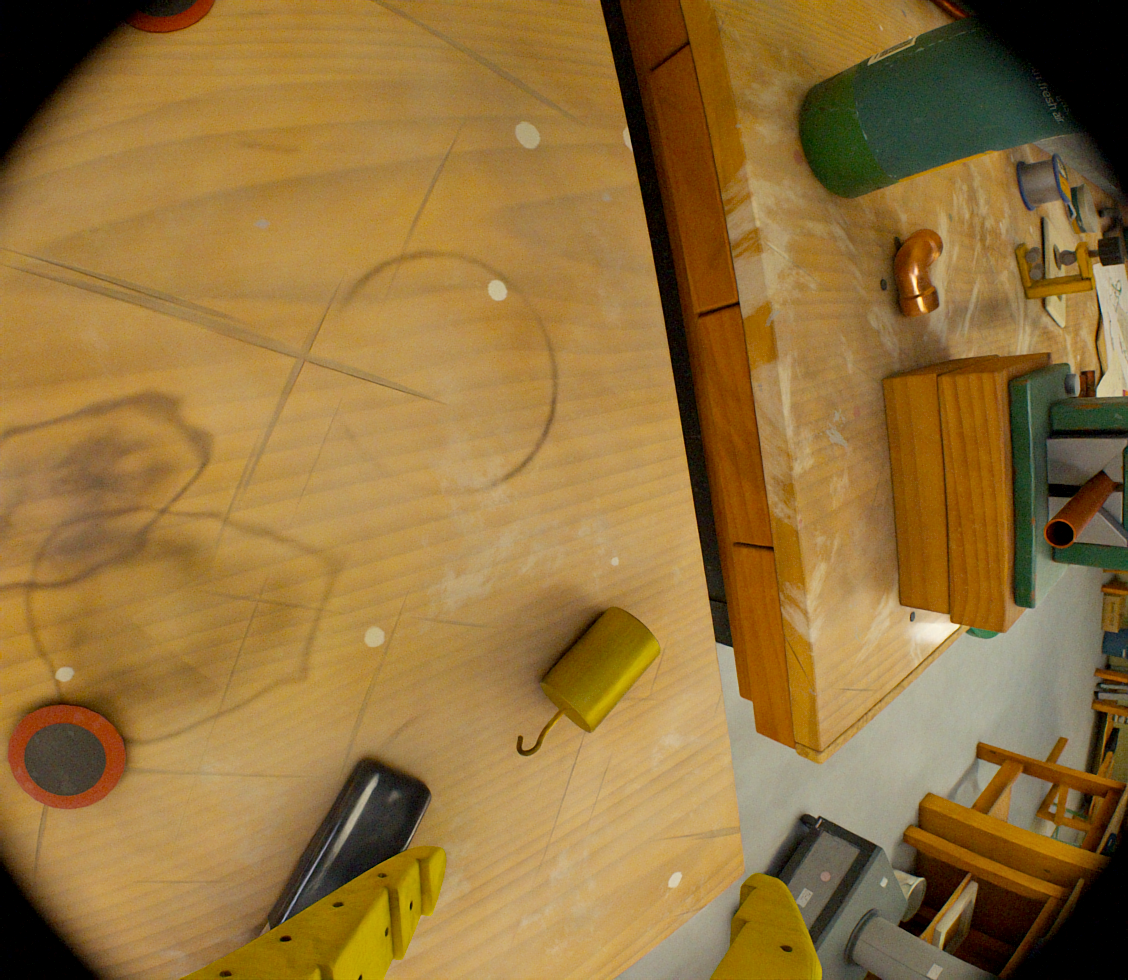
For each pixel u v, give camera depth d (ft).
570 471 0.728
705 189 1.052
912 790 7.845
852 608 1.222
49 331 0.436
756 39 0.964
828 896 5.350
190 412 0.503
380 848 0.585
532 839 0.736
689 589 0.856
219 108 0.488
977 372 1.050
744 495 1.203
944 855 7.312
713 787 0.920
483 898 0.702
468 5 0.608
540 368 0.695
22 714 0.439
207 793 0.527
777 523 1.141
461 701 0.669
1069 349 2.047
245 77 0.496
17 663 0.436
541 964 0.760
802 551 1.110
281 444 0.548
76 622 0.462
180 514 0.505
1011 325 1.661
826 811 6.554
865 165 0.980
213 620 0.525
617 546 0.777
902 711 7.383
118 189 0.452
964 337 1.462
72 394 0.450
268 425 0.540
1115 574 14.782
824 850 5.758
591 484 0.747
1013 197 1.676
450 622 0.655
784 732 1.294
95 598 0.470
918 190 1.299
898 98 0.856
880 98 0.880
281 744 0.564
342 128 0.551
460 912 0.686
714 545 1.553
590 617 0.761
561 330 0.707
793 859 5.850
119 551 0.479
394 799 0.601
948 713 8.277
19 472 0.432
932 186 1.341
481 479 0.663
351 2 0.539
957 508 1.154
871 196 1.181
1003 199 1.622
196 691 0.519
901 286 1.200
